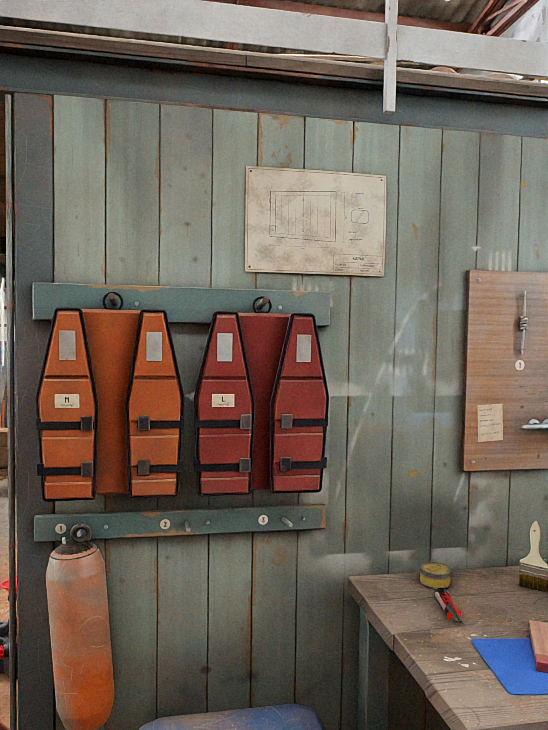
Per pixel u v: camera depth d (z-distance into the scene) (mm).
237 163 1663
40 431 1511
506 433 1843
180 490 1681
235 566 1723
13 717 1628
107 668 1546
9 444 1589
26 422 1592
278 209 1689
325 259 1715
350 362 1757
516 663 1274
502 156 1814
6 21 7776
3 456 6991
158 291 1616
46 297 1563
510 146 1817
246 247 1676
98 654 1519
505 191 1822
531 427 1805
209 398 1569
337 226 1714
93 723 1521
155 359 1530
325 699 1798
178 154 1631
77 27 7930
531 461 1864
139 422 1538
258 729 1509
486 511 1865
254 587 1737
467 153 1792
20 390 1585
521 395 1845
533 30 7120
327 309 1709
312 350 1608
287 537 1748
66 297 1572
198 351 1670
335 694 1803
